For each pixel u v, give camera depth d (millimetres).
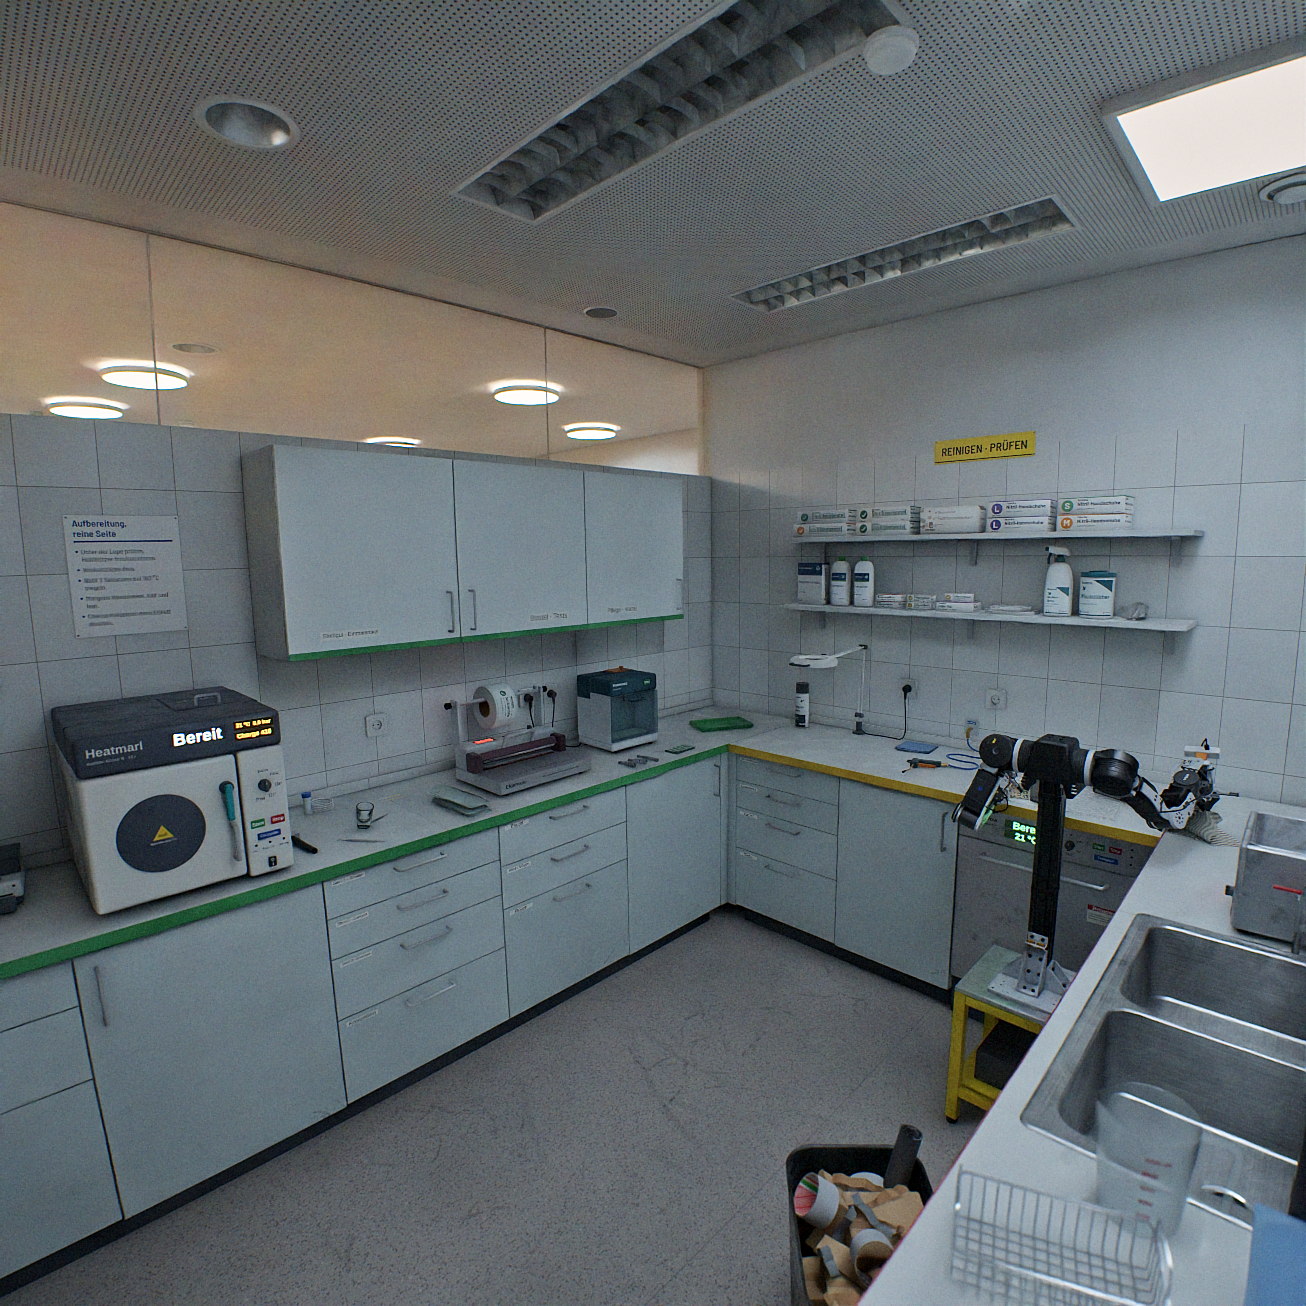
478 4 1257
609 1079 2391
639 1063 2469
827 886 3023
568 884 2702
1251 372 2299
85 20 1221
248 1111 1916
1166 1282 734
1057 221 2208
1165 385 2479
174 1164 1785
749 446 3789
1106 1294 781
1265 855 1503
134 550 2112
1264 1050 1173
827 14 1402
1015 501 2711
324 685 2570
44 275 2361
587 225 2187
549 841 2618
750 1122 2191
